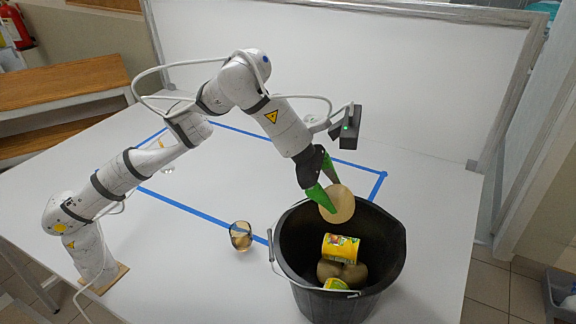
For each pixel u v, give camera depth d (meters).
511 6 4.512
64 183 1.468
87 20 2.788
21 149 2.223
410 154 1.583
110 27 2.701
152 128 1.815
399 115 1.538
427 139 1.536
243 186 1.428
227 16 1.701
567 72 1.629
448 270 1.086
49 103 2.123
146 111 1.967
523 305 1.908
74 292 2.030
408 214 1.282
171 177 1.485
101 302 1.023
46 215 0.856
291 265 0.985
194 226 1.256
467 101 1.361
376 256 0.982
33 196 1.406
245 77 0.571
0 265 2.196
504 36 1.183
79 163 1.581
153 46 2.031
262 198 1.368
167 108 1.991
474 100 1.346
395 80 1.459
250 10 1.618
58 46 3.195
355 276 0.978
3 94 2.140
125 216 1.304
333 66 1.566
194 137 0.828
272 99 0.590
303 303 0.878
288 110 0.627
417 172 1.478
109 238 1.219
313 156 0.677
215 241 1.199
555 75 1.834
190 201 1.363
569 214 1.797
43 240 1.218
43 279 2.106
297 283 0.758
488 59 1.245
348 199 0.714
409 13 1.253
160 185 1.444
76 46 3.059
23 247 1.195
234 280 1.073
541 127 1.808
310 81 1.671
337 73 1.575
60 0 2.810
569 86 1.638
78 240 0.944
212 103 0.671
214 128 1.802
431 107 1.446
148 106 0.735
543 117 1.818
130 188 0.878
